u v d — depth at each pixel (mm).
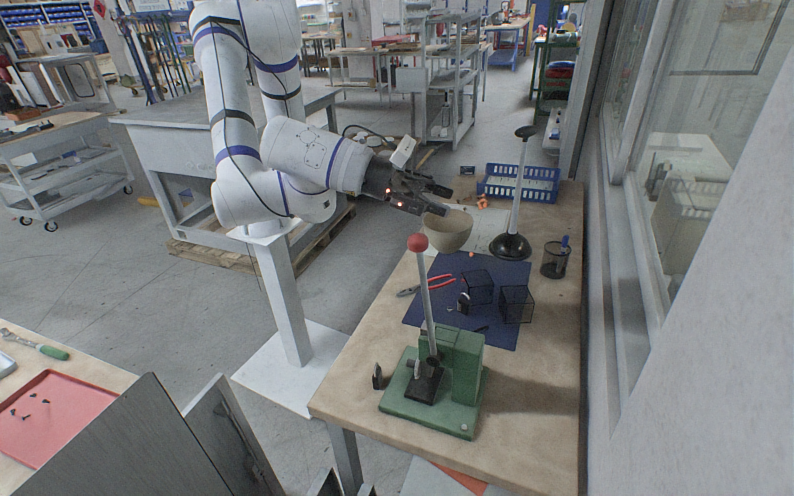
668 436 439
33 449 898
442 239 1346
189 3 3121
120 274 2991
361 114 6337
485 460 810
